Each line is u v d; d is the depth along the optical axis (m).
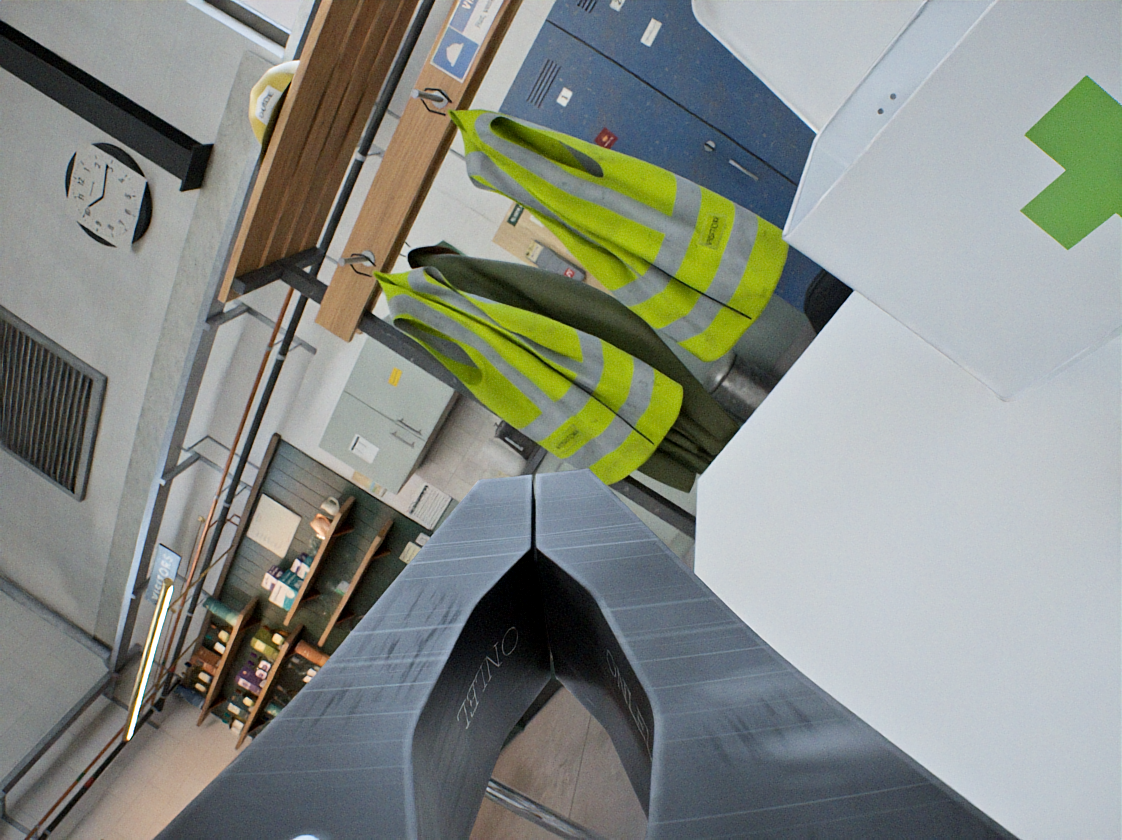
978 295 0.408
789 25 0.563
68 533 5.020
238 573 4.776
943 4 0.454
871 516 0.537
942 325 0.433
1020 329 0.412
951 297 0.417
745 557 0.714
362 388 3.531
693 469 1.558
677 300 1.231
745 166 2.603
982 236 0.382
